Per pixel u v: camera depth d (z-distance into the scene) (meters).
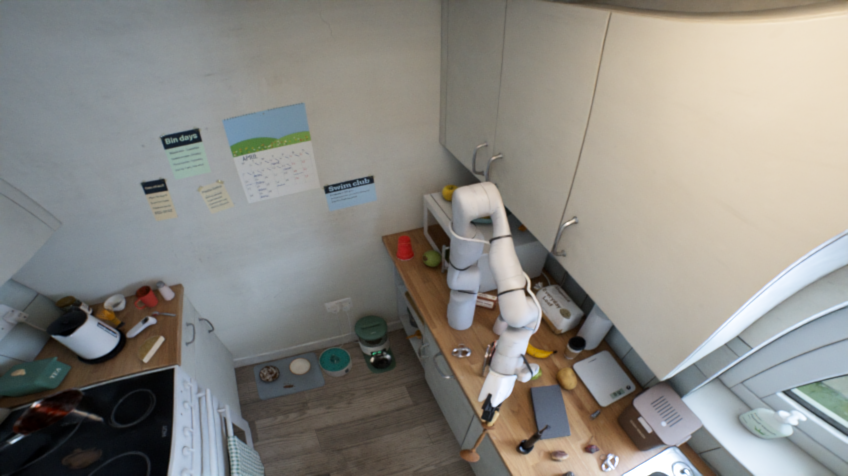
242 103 1.177
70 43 0.878
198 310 1.780
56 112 0.964
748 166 0.448
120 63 0.933
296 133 1.342
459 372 1.310
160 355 1.298
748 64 0.413
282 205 1.551
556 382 1.264
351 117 1.383
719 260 0.536
